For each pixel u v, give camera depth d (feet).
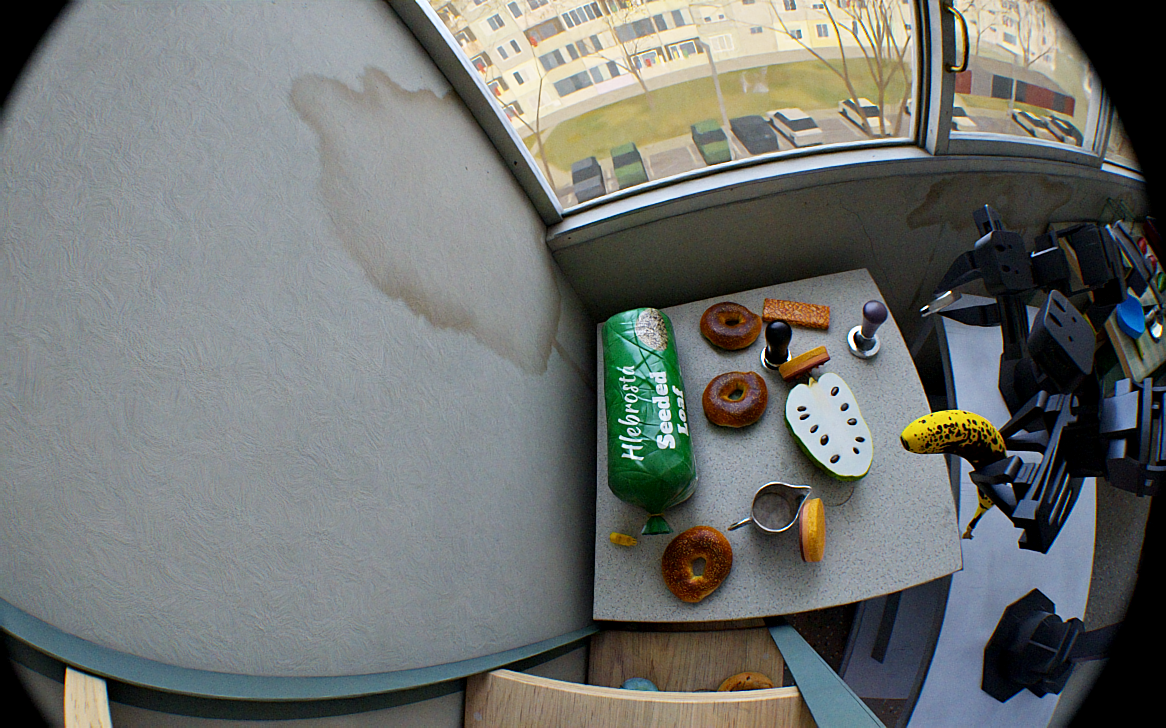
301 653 0.483
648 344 1.659
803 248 1.880
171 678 0.199
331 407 0.726
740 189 1.642
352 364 0.800
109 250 0.273
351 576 0.662
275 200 0.619
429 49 1.183
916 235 1.546
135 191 0.302
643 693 0.671
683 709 0.582
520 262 1.745
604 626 1.626
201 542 0.391
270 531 0.526
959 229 1.363
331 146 0.766
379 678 0.575
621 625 2.078
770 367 1.683
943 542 0.904
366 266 0.876
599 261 2.179
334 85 0.753
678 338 2.060
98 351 0.266
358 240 0.855
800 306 1.735
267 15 0.465
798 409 1.377
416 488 0.914
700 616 1.319
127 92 0.202
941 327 1.628
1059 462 0.222
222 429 0.483
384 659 0.653
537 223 2.042
